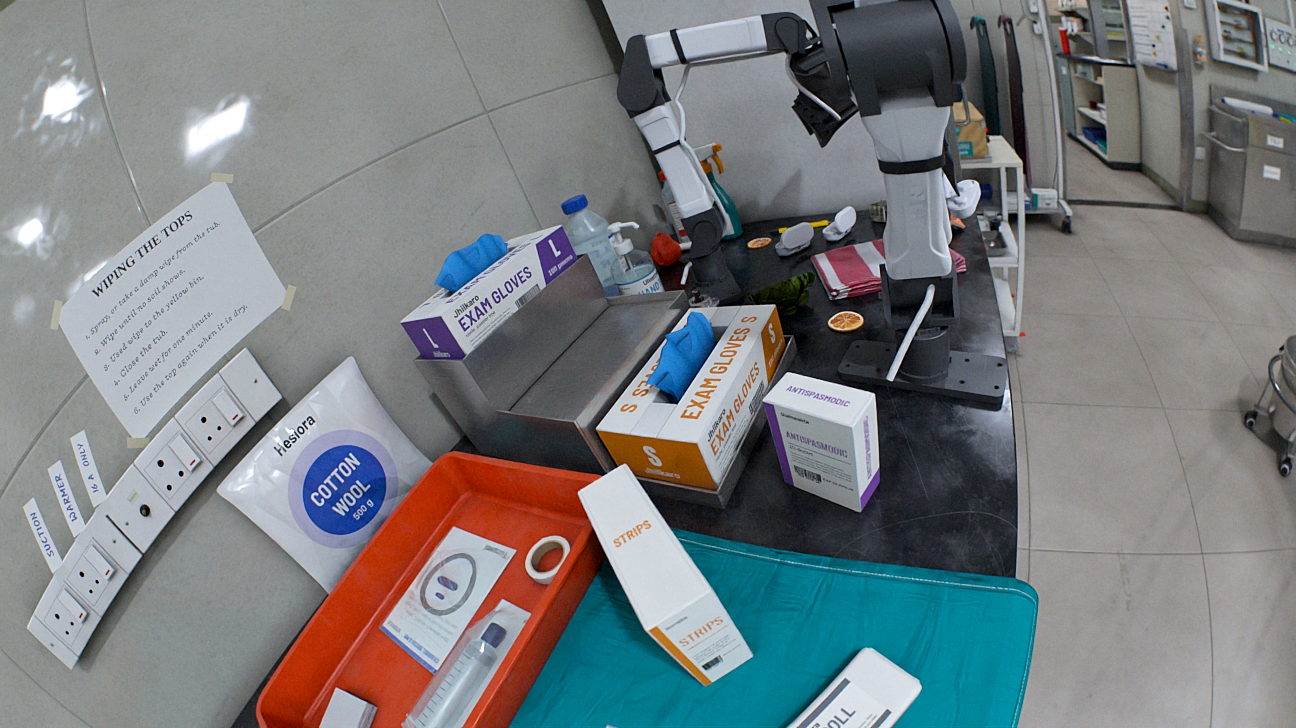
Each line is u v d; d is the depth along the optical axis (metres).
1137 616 0.634
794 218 1.009
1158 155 1.862
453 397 0.583
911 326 0.426
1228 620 0.433
